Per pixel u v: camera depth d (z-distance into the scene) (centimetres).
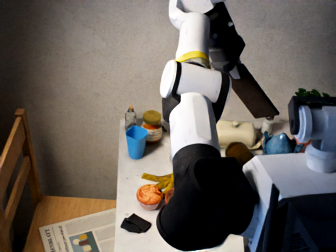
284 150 166.7
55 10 162.2
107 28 167.0
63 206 192.7
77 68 175.9
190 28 111.4
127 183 163.7
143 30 168.1
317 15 167.6
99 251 177.2
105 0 160.9
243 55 175.8
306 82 184.1
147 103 186.6
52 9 161.9
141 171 168.4
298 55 176.9
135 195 160.0
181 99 101.0
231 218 86.9
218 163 86.7
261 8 165.1
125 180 164.7
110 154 201.3
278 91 186.1
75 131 193.2
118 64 175.7
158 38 170.2
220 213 83.8
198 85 102.1
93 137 195.5
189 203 83.4
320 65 179.9
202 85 102.3
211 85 102.8
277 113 136.4
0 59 172.3
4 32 166.1
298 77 182.6
